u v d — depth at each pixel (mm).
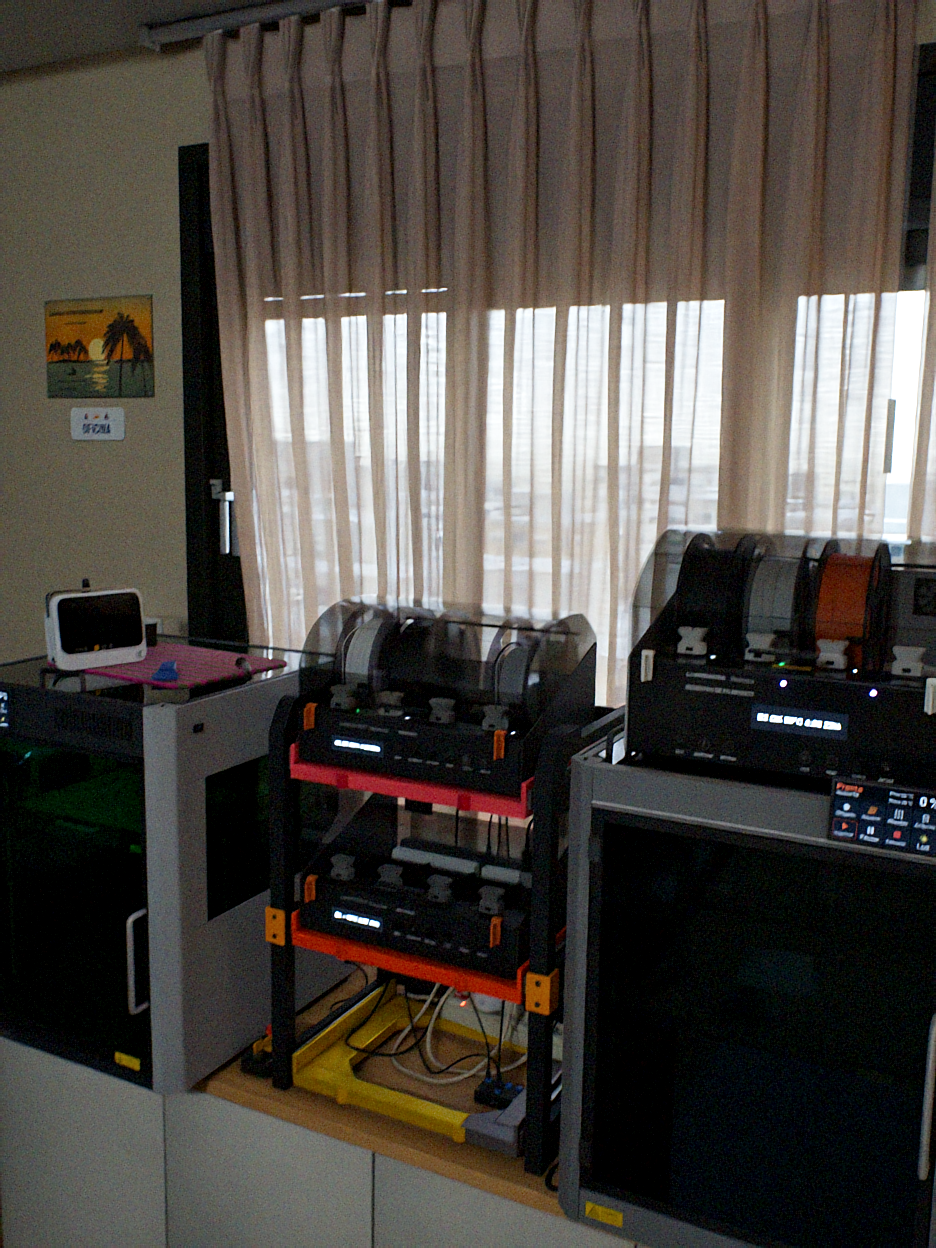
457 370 2007
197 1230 1925
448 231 2049
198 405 2401
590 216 1888
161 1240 1969
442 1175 1667
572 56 1893
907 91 1683
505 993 1621
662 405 1920
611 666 1944
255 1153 1841
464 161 1948
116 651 2003
